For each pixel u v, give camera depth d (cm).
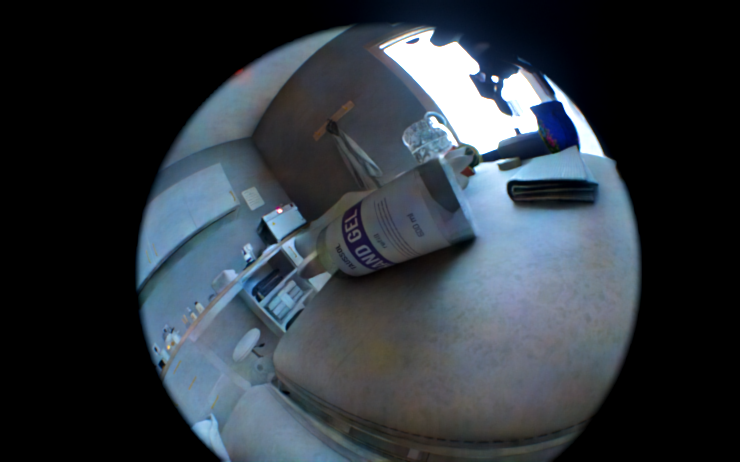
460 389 5.6
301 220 163.6
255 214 148.9
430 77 155.0
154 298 39.0
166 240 46.2
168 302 54.1
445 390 5.9
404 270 15.5
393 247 13.0
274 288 124.2
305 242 27.0
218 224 102.0
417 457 25.0
